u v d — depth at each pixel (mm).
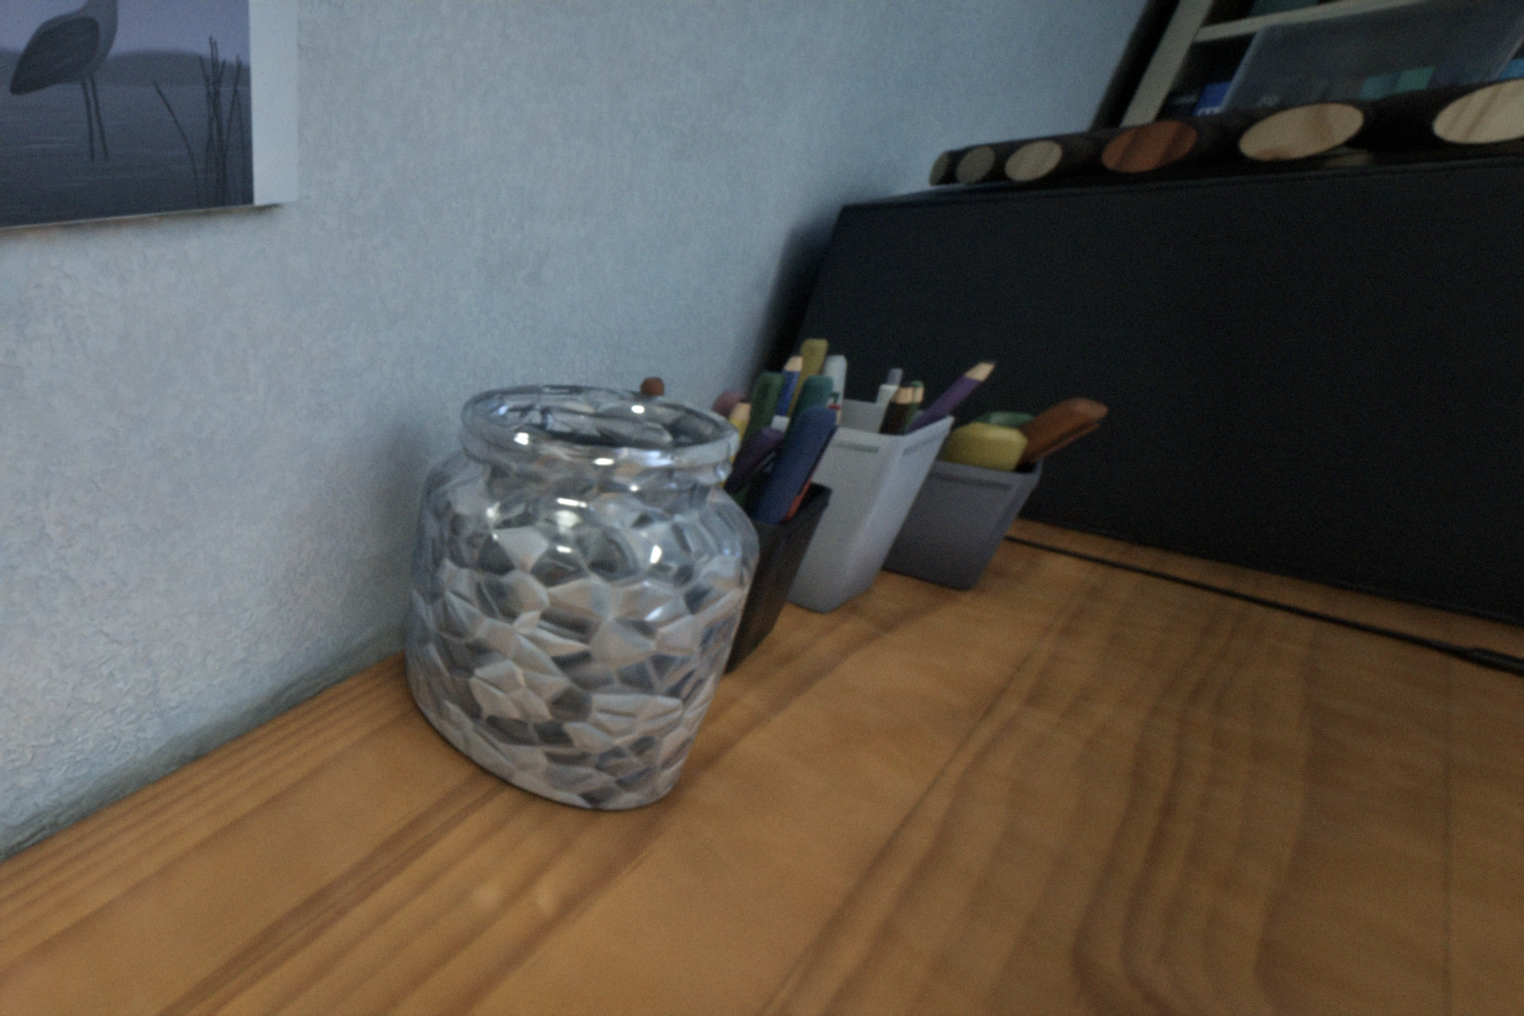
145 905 228
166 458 260
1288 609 302
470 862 230
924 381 427
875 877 210
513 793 255
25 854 254
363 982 198
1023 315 383
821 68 421
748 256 457
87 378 231
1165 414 347
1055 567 353
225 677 323
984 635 309
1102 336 359
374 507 338
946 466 334
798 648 315
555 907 212
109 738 296
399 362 311
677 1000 185
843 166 486
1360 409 299
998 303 391
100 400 236
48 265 211
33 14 177
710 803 242
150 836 255
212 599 300
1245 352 322
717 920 203
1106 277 354
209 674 316
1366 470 301
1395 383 291
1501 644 271
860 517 312
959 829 222
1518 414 270
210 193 220
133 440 249
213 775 280
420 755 278
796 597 344
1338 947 180
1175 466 347
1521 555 275
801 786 244
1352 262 294
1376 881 194
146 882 236
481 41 271
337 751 285
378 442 322
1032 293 378
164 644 294
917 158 555
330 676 369
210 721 328
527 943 203
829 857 218
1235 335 323
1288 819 213
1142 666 281
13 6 174
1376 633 284
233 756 289
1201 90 732
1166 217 333
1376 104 302
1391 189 283
